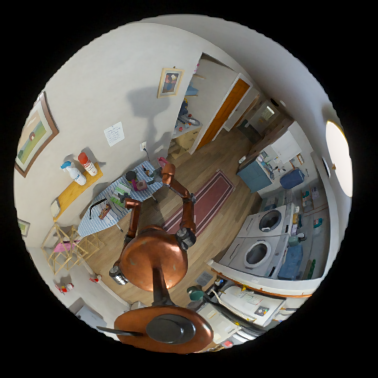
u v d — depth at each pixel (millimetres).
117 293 950
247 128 4652
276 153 1715
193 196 887
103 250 1277
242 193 2627
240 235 1954
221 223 2125
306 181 1353
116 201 934
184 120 1702
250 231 1783
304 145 1079
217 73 924
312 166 1070
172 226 1835
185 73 516
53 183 337
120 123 580
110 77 244
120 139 702
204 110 1579
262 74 406
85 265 922
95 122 412
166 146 1402
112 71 217
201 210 2110
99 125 454
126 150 866
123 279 355
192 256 1704
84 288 445
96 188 866
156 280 271
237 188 2634
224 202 2339
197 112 1701
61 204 424
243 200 2548
